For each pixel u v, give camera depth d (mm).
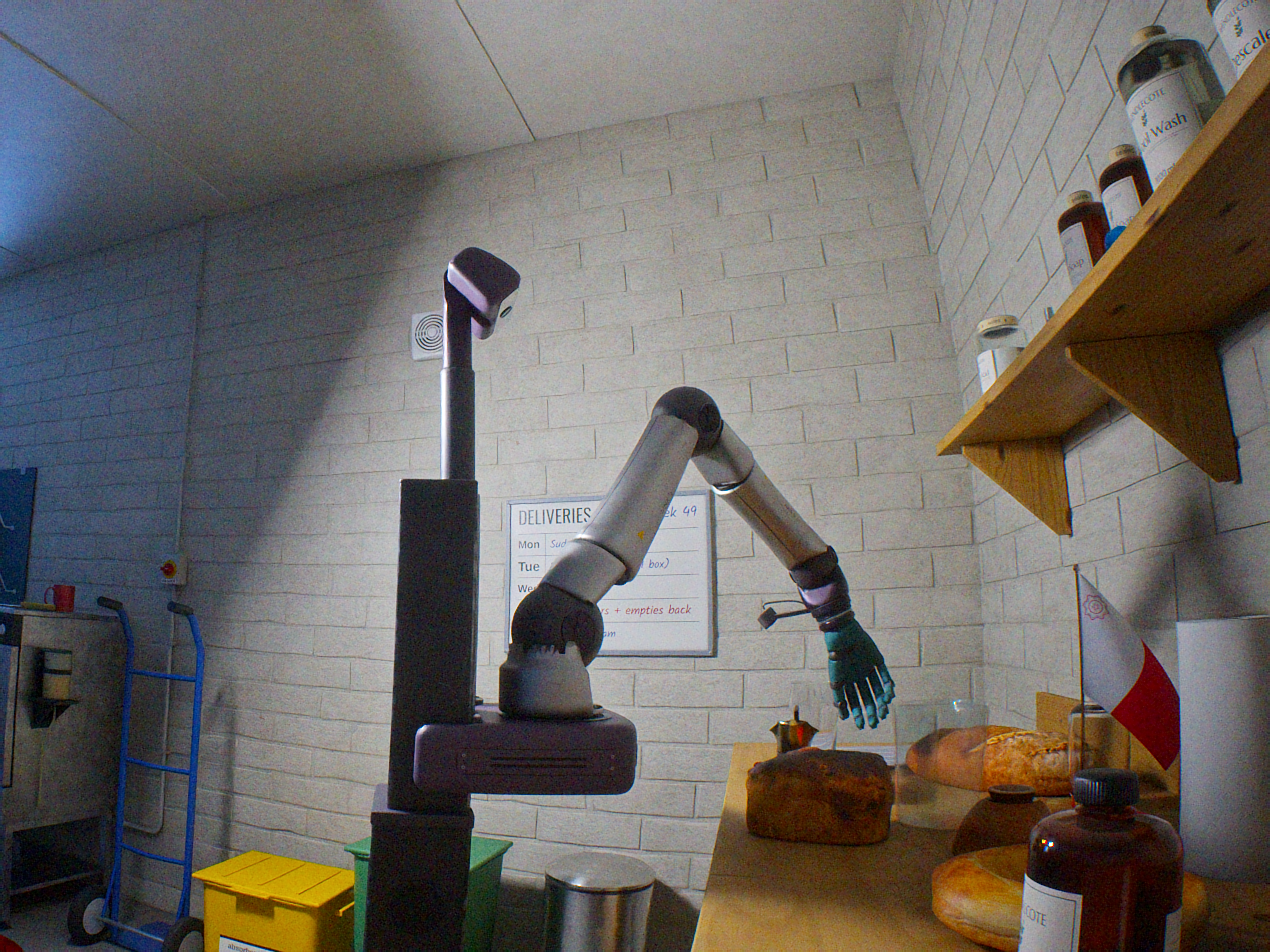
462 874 831
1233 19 369
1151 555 796
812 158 2088
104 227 3458
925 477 1769
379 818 860
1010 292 1311
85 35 2217
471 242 2660
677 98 2287
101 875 2770
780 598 1916
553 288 2468
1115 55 737
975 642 1610
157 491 3151
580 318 2399
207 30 2189
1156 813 604
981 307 1517
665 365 2226
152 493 3161
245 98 2510
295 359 2939
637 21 1984
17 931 2351
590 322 2379
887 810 709
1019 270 1244
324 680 2587
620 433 2259
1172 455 732
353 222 2939
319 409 2837
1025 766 788
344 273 2908
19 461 3642
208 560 2945
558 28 2060
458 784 836
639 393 2253
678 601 2055
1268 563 530
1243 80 316
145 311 3410
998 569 1493
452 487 954
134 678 3007
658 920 1865
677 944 1820
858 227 1982
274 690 2677
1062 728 1038
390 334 2751
